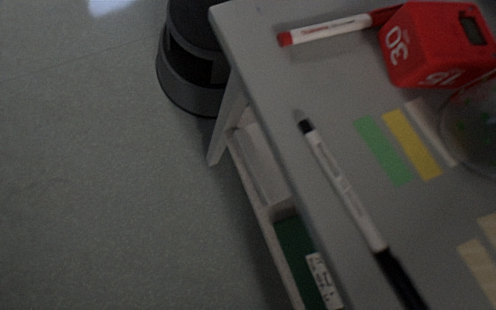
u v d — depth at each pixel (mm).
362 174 293
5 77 1328
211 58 909
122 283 960
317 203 283
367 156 301
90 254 1002
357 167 296
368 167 296
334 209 280
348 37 365
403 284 242
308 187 290
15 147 1181
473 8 305
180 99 1156
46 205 1078
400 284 243
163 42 1128
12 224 1054
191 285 950
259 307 916
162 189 1087
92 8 1483
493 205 275
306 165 300
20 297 955
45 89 1292
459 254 260
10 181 1122
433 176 289
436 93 327
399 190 285
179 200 1067
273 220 610
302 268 558
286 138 313
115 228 1035
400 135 308
